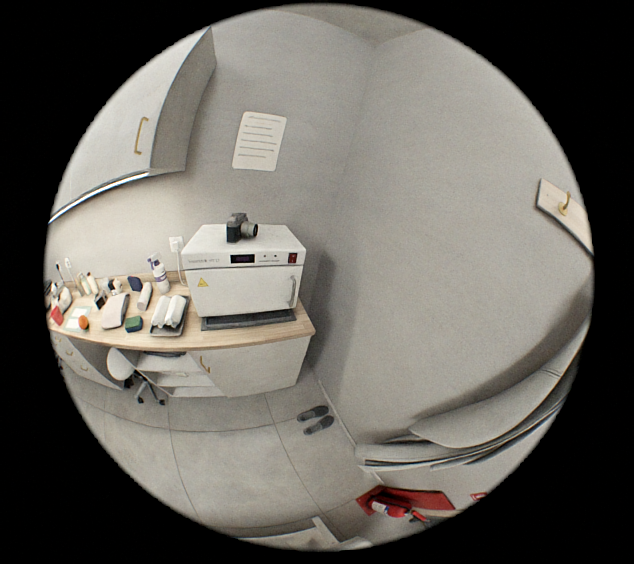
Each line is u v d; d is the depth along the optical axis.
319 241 0.957
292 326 0.641
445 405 0.288
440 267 0.373
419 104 0.251
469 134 0.169
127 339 0.267
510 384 0.116
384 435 0.493
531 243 0.113
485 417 0.103
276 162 0.591
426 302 0.420
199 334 0.467
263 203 0.689
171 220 0.502
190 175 0.442
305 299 1.201
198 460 0.300
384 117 0.414
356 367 0.741
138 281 0.446
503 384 0.137
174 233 0.542
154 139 0.136
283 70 0.261
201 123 0.314
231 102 0.309
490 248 0.227
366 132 0.533
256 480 0.340
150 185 0.345
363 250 0.678
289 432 0.759
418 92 0.218
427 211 0.388
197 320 0.514
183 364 0.525
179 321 0.447
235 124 0.395
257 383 0.785
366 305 0.678
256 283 0.526
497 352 0.189
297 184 0.701
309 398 1.049
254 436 0.660
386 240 0.557
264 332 0.577
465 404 0.225
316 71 0.302
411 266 0.468
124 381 0.361
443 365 0.339
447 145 0.252
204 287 0.440
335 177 0.751
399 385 0.486
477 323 0.262
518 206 0.127
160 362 0.457
